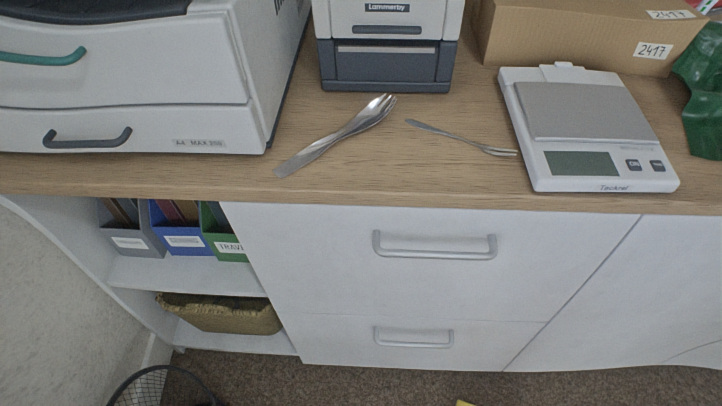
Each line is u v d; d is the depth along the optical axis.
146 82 0.357
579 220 0.438
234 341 0.973
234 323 0.893
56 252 0.630
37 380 0.604
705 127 0.472
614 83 0.495
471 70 0.550
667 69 0.538
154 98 0.372
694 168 0.433
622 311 0.638
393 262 0.534
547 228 0.453
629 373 0.970
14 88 0.364
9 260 0.548
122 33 0.314
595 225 0.444
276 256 0.535
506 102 0.489
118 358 0.803
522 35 0.516
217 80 0.354
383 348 0.828
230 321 0.880
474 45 0.591
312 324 0.735
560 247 0.484
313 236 0.490
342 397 0.962
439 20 0.434
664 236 0.457
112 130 0.408
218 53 0.332
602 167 0.400
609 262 0.509
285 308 0.679
